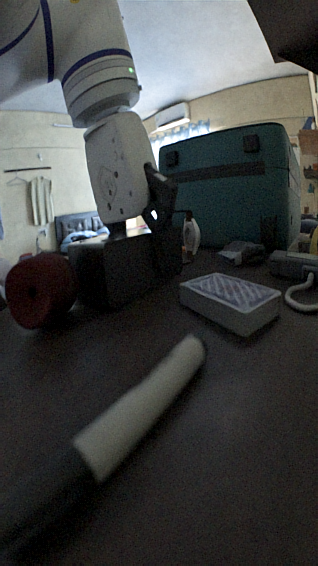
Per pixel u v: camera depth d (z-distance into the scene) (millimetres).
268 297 171
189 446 80
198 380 118
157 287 274
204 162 472
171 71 2804
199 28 1847
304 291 222
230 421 89
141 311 210
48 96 2746
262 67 2495
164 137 4281
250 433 81
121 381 120
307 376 105
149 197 260
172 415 96
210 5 1465
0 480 54
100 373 127
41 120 3168
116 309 216
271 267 280
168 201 226
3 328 182
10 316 211
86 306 230
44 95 2670
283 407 90
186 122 4028
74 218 4071
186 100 3836
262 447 74
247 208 430
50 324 191
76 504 51
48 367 130
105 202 264
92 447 63
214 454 75
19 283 159
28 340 162
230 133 416
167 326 179
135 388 91
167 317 195
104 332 175
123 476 68
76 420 92
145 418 81
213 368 126
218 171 453
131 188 224
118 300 218
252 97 3073
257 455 71
